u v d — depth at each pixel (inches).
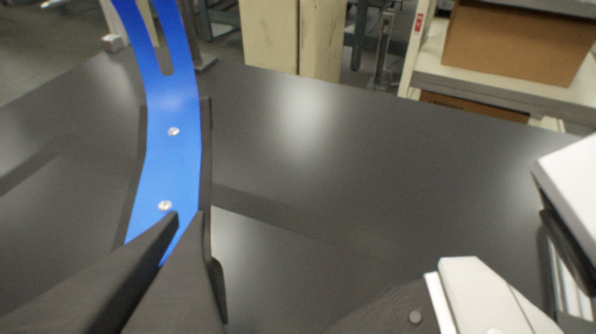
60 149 18.84
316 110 21.85
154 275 6.55
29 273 13.28
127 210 7.41
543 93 47.02
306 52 54.78
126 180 17.13
